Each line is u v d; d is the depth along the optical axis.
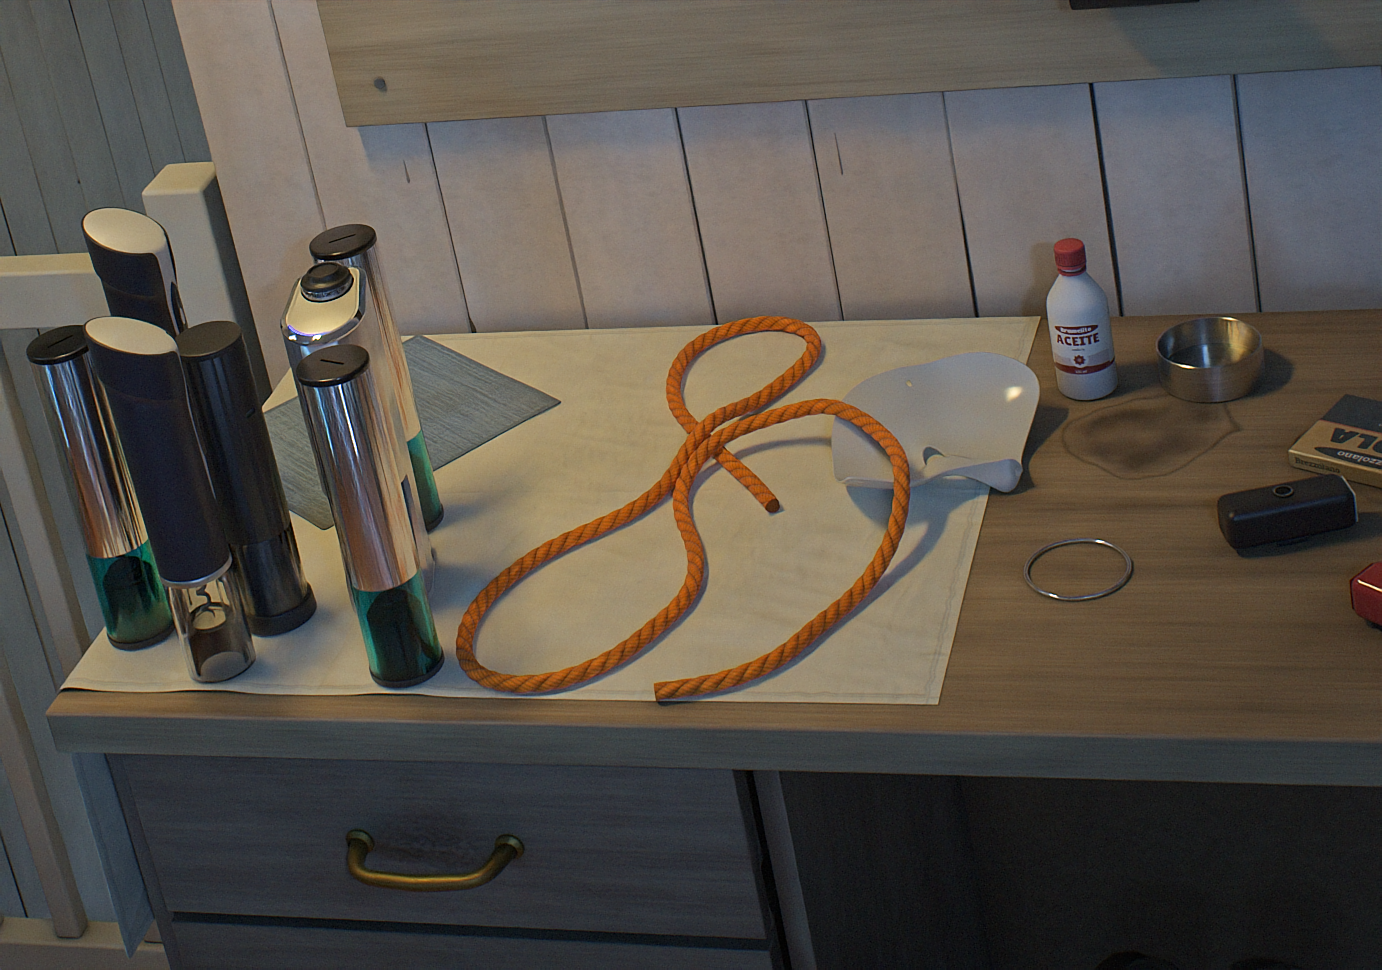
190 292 2.373
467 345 2.257
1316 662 1.645
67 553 3.801
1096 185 2.078
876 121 2.110
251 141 2.286
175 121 4.211
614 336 2.220
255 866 1.885
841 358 2.112
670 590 1.852
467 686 1.793
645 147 2.178
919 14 2.043
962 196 2.115
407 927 1.875
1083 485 1.878
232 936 1.918
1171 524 1.813
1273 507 1.751
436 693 1.792
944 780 2.236
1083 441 1.931
